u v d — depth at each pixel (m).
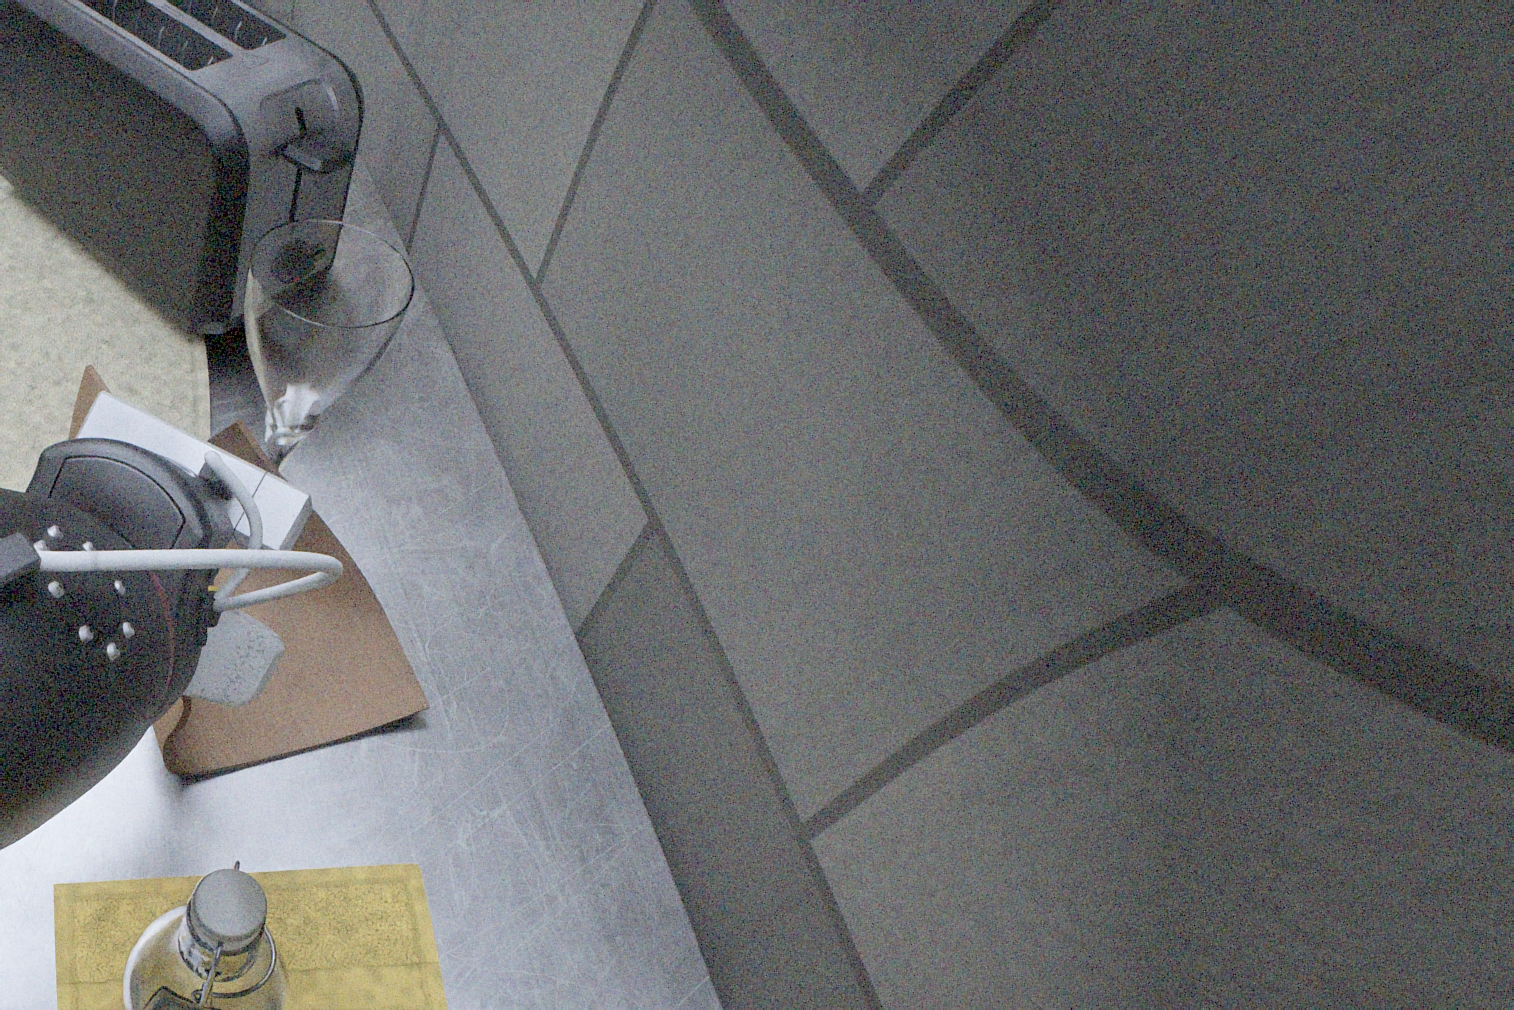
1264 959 0.352
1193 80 0.355
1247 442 0.338
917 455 0.416
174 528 0.331
